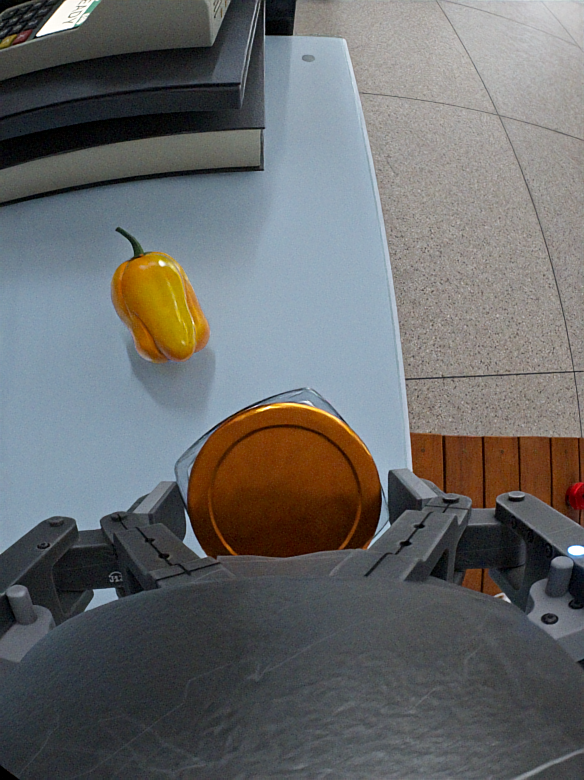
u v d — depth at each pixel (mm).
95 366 238
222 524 126
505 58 1381
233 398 242
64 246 250
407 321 1070
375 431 246
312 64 301
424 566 70
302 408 134
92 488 225
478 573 530
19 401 229
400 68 1273
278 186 271
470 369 1062
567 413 1067
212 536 124
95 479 226
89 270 249
